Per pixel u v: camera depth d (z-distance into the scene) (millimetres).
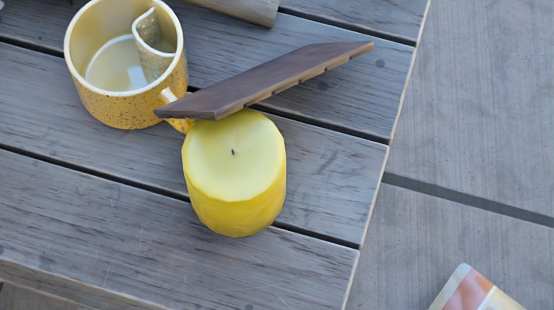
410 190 1496
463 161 1511
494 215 1480
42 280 1270
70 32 816
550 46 1575
